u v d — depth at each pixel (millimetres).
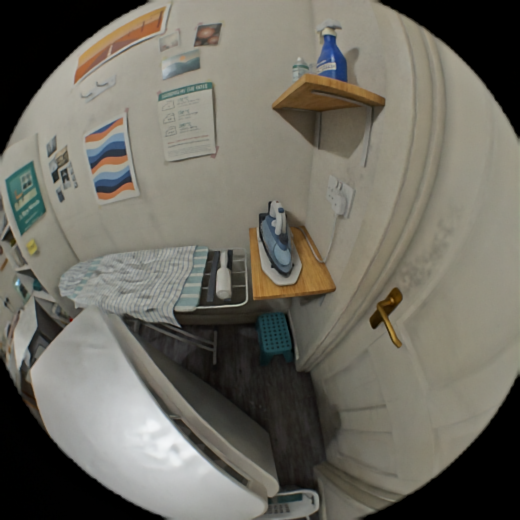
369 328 448
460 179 132
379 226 291
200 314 1262
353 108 280
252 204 727
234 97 427
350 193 386
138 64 218
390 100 155
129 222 690
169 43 190
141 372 270
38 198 320
